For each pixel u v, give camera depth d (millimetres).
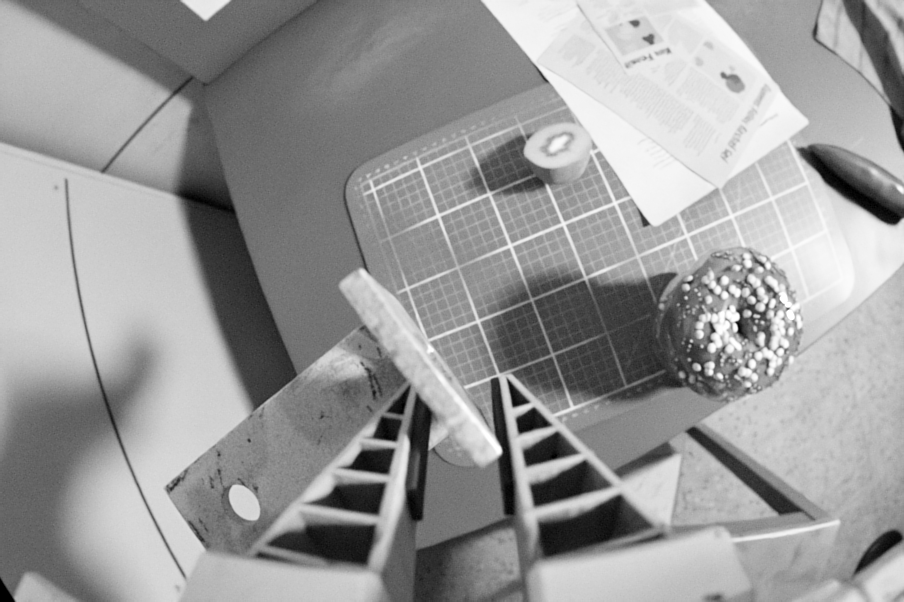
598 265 326
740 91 309
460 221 347
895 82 271
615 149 327
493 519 331
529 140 314
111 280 394
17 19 170
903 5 264
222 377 524
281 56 395
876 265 280
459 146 351
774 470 1056
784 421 1062
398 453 66
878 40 270
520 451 64
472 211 346
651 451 861
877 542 904
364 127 371
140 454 333
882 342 999
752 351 207
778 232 300
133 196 482
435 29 365
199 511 97
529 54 347
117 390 343
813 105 298
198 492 98
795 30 302
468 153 349
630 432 317
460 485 338
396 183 358
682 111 318
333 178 373
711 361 213
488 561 1198
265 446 102
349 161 371
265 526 98
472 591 1200
